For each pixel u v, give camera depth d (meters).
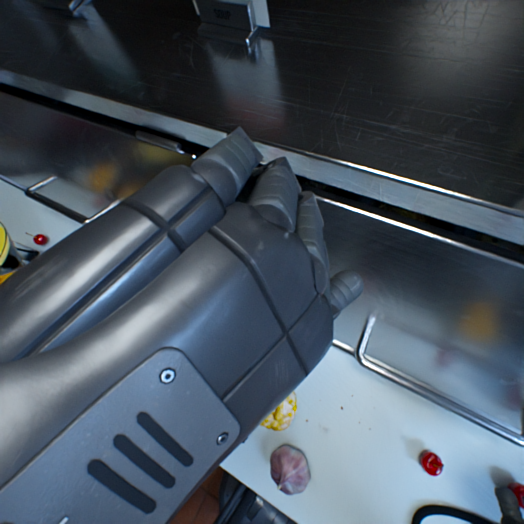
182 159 0.368
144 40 0.373
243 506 0.865
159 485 0.059
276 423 0.429
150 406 0.056
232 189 0.072
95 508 0.051
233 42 0.335
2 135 0.593
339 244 0.328
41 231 0.678
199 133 0.318
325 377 0.455
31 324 0.052
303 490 0.388
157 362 0.056
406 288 0.320
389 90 0.269
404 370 0.419
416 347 0.374
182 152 0.362
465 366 0.352
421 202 0.246
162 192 0.062
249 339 0.068
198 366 0.061
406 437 0.409
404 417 0.417
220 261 0.064
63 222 0.675
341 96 0.278
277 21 0.335
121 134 0.397
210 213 0.066
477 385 0.362
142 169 0.425
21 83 0.434
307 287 0.080
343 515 0.392
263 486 0.420
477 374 0.350
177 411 0.059
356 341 0.433
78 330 0.055
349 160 0.251
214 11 0.327
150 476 0.057
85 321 0.055
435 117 0.250
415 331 0.356
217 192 0.069
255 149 0.102
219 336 0.063
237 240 0.067
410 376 0.431
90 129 0.426
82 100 0.385
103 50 0.382
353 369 0.452
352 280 0.138
